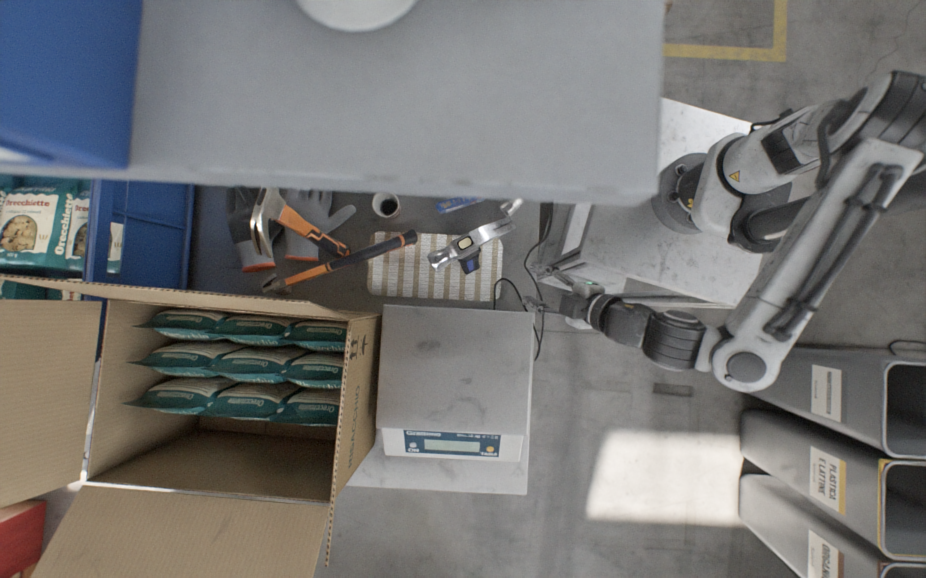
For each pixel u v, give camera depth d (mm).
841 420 1195
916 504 1336
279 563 541
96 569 528
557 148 180
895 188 276
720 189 637
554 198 197
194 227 843
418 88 181
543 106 181
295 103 181
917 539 1134
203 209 845
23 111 138
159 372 704
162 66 182
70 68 152
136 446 669
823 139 302
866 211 283
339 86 181
